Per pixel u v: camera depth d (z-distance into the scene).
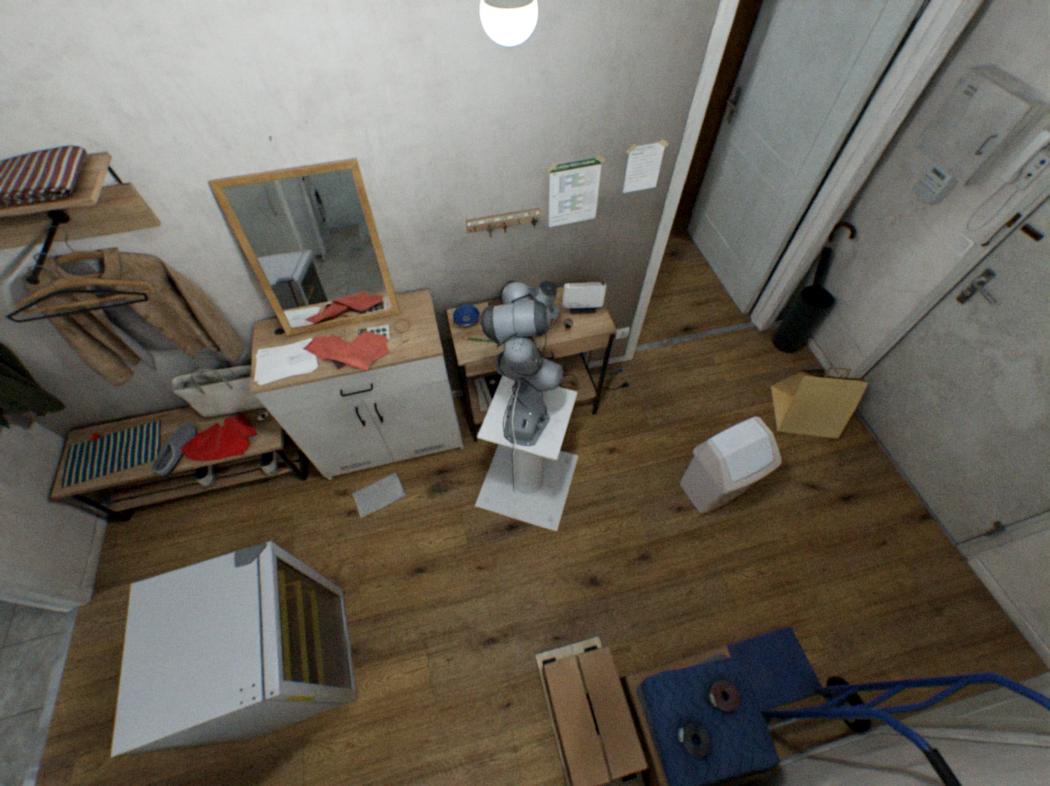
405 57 1.508
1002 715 1.805
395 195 1.877
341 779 2.053
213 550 2.571
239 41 1.375
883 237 2.591
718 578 2.484
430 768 2.071
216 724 1.559
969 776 1.382
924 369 2.526
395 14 1.414
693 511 2.676
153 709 1.480
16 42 1.272
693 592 2.448
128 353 2.060
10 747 2.128
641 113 1.856
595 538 2.600
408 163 1.787
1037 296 2.000
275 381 2.006
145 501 2.569
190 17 1.310
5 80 1.326
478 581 2.483
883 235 2.589
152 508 2.698
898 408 2.724
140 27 1.302
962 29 1.899
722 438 2.330
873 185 2.584
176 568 2.522
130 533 2.623
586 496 2.727
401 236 2.035
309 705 1.877
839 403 2.775
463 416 3.010
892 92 2.128
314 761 2.086
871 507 2.681
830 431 2.892
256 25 1.356
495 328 1.563
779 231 2.905
